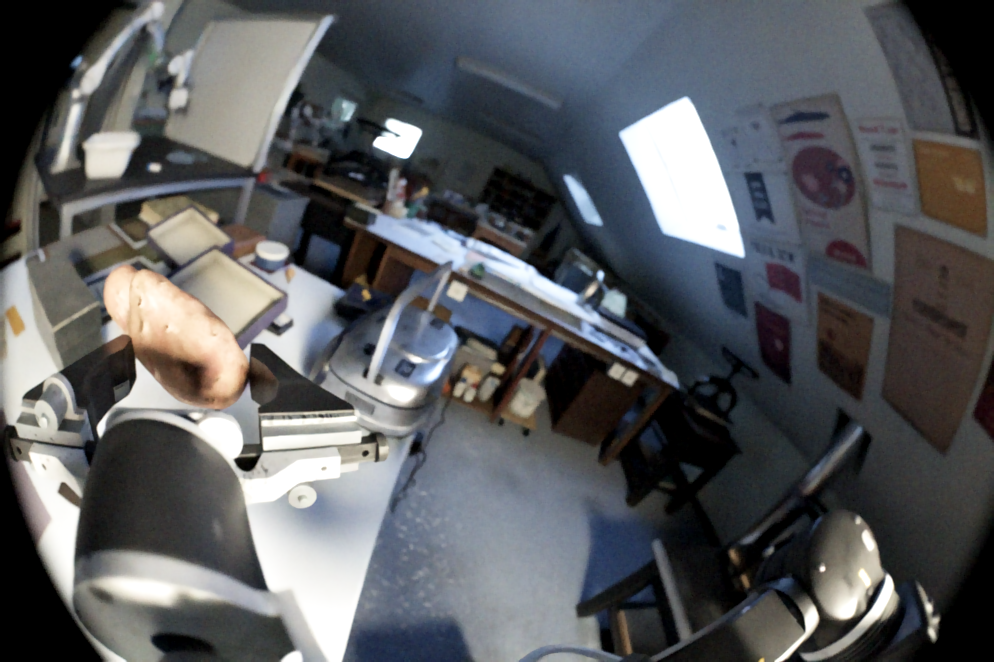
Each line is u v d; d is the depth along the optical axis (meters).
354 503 0.393
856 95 0.353
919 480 0.440
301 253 2.425
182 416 0.058
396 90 5.369
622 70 1.617
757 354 1.906
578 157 4.025
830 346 1.043
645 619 0.960
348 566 0.306
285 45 0.944
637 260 4.050
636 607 1.048
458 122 6.753
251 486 0.072
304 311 0.706
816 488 1.044
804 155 0.738
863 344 0.799
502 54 2.194
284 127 4.153
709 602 0.719
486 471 1.689
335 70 4.352
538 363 2.498
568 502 1.757
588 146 3.349
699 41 0.848
